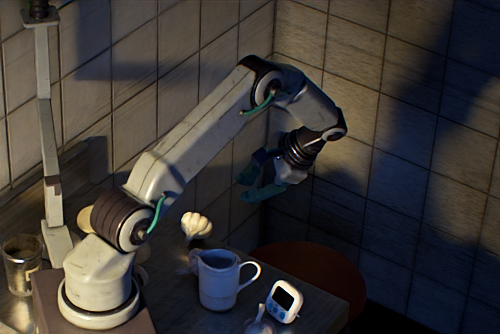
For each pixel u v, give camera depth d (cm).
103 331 196.4
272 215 340.4
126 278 195.0
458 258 307.2
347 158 313.9
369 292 332.0
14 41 230.0
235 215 329.0
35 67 227.2
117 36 255.3
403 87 292.1
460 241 304.2
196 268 235.3
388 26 286.1
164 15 266.0
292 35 305.2
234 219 329.4
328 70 303.7
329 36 298.3
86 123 258.7
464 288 310.7
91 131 261.3
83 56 248.8
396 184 308.1
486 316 310.5
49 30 236.9
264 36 304.3
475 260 304.1
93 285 192.6
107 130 265.9
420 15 279.0
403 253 317.8
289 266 294.4
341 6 291.6
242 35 295.6
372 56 293.3
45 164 214.5
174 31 271.5
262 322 223.6
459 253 306.2
